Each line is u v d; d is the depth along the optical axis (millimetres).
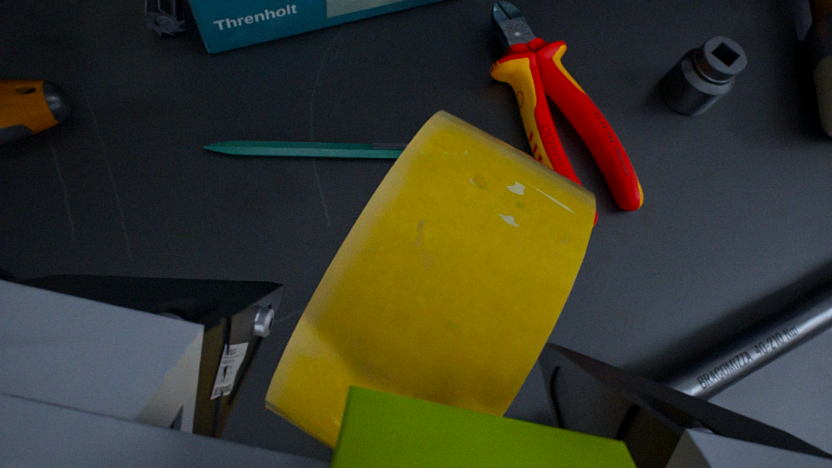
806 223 332
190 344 70
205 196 300
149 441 53
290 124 321
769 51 380
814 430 286
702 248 318
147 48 330
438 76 344
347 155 311
